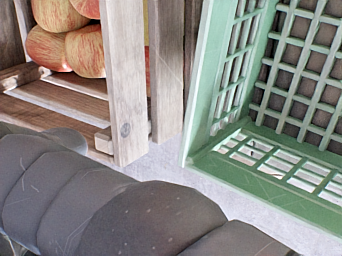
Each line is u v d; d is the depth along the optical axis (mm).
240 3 411
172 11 447
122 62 416
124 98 438
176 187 63
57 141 125
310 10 452
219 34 398
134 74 436
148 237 56
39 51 604
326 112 496
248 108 547
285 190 451
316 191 456
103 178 64
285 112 517
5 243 82
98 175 65
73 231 61
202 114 451
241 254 53
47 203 64
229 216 1849
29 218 64
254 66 497
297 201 438
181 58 489
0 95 618
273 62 494
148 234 56
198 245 54
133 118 461
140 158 2004
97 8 514
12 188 67
